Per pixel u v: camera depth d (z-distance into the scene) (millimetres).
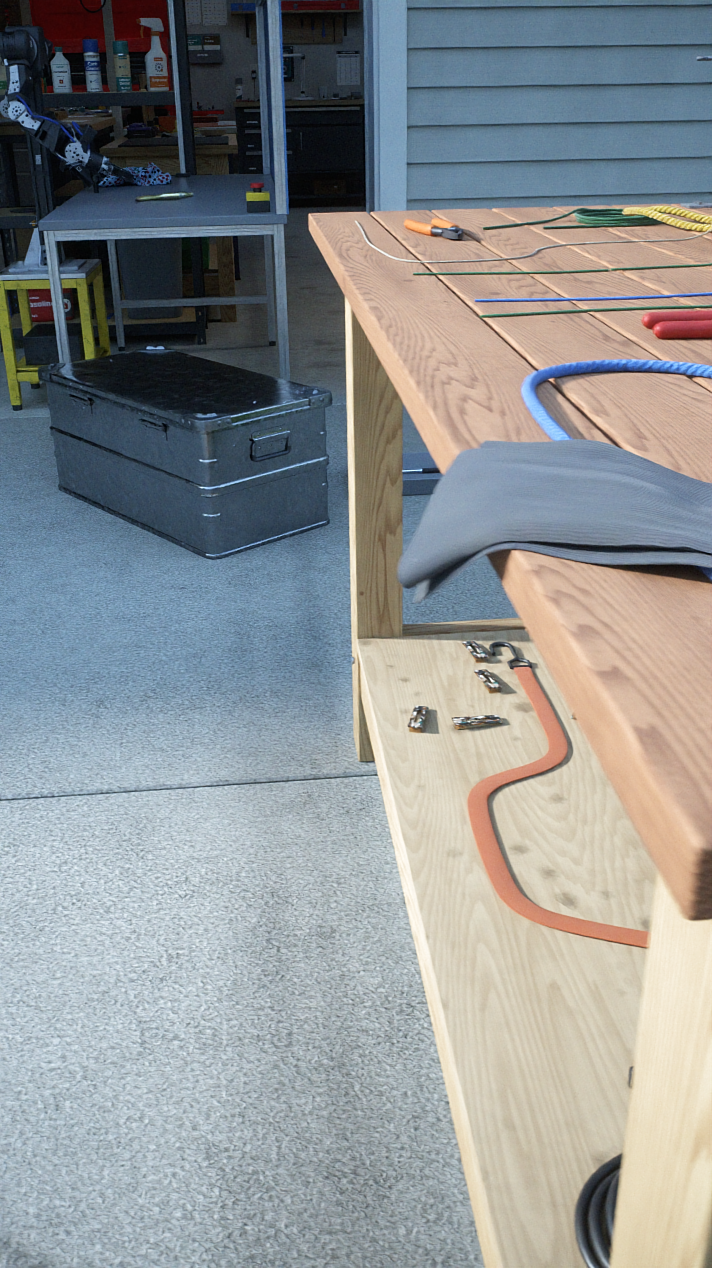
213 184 4385
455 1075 1070
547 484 540
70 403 3156
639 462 559
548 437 638
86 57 4798
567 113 3857
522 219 1612
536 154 3902
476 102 3818
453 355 829
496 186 3935
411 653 1839
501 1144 990
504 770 1525
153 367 3210
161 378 3089
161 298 5184
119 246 5070
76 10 10092
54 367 3220
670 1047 470
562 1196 943
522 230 1497
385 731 1621
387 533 1819
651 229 1486
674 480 547
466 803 1457
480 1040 1098
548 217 1630
